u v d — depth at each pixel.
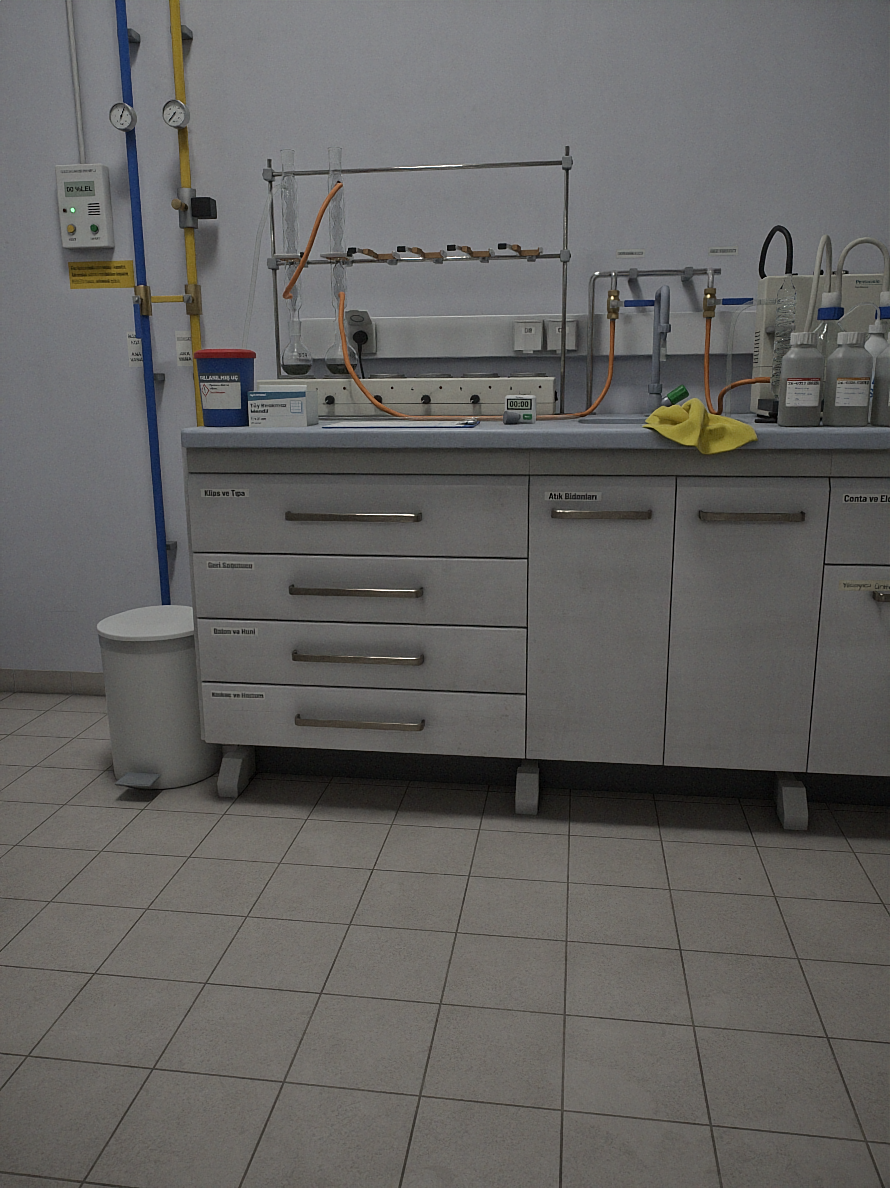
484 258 2.367
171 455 2.786
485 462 1.951
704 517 1.873
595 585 1.966
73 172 2.598
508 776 2.305
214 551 2.073
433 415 2.276
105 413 2.787
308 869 1.928
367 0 2.436
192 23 2.510
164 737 2.275
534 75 2.418
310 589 2.024
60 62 2.581
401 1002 1.515
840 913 1.754
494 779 2.312
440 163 2.498
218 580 2.086
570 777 2.282
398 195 2.531
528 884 1.864
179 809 2.201
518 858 1.964
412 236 2.550
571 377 2.572
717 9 2.326
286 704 2.129
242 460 2.025
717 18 2.331
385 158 2.515
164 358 2.724
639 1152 1.219
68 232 2.634
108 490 2.839
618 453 1.908
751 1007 1.496
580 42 2.386
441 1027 1.456
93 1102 1.311
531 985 1.555
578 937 1.686
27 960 1.633
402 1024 1.464
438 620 2.033
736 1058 1.385
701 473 1.893
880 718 1.942
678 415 1.848
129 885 1.872
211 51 2.519
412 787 2.308
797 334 1.831
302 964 1.616
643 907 1.780
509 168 2.476
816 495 1.863
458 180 2.501
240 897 1.826
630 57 2.378
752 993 1.530
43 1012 1.499
